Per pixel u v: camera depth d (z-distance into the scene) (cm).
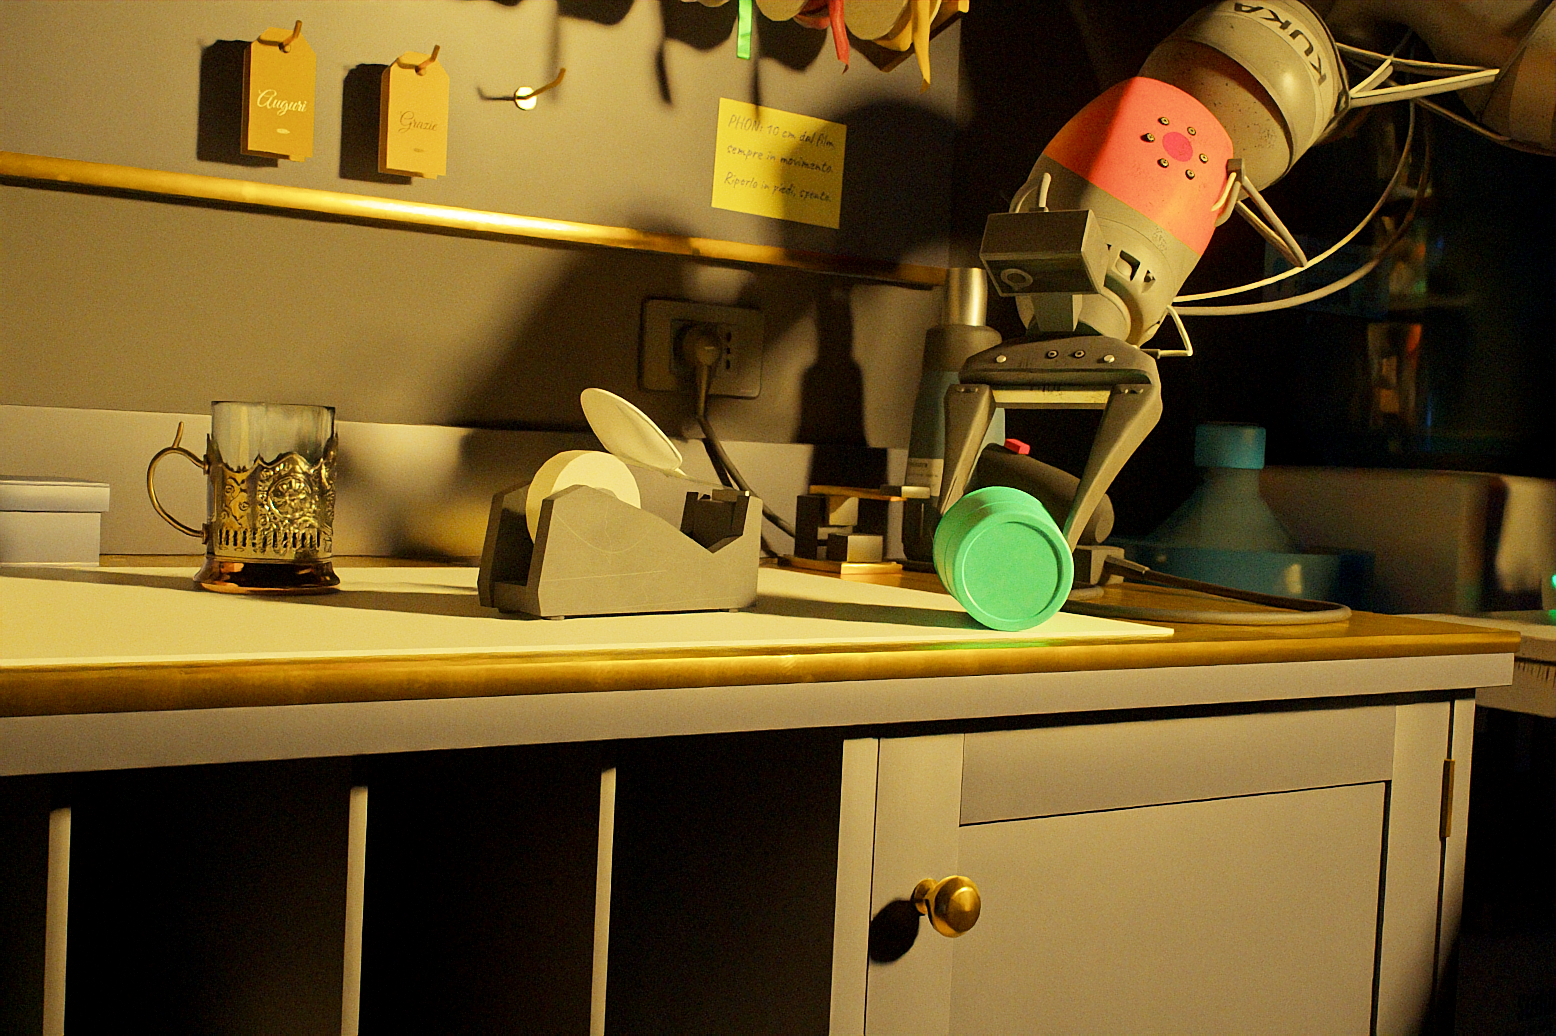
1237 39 127.3
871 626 93.4
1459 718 113.5
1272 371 187.5
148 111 120.1
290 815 80.4
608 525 90.3
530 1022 86.4
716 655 79.4
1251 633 102.5
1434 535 154.5
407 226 132.7
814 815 87.9
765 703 80.8
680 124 143.3
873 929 87.9
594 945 81.2
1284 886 105.8
